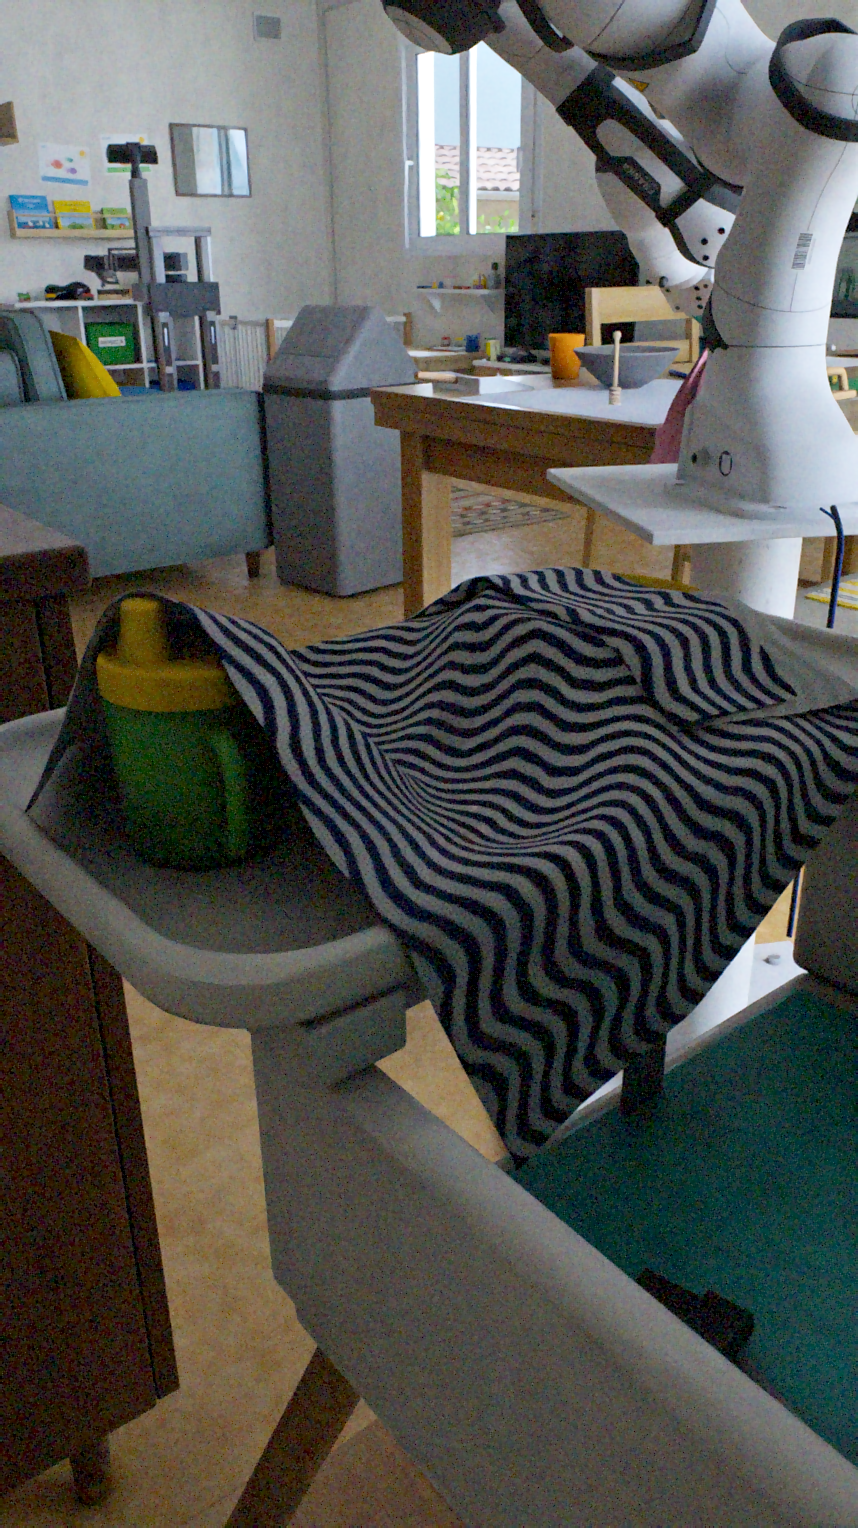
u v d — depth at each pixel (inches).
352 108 278.94
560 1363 12.52
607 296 112.53
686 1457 11.14
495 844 17.71
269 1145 17.50
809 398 41.62
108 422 131.10
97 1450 37.16
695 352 121.56
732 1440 10.69
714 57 38.17
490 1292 13.32
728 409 42.47
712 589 46.05
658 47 37.40
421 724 22.41
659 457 59.92
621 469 50.49
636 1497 12.02
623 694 20.51
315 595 142.24
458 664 22.97
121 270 247.38
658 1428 11.38
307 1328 18.91
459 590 25.31
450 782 20.41
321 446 134.17
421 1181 13.99
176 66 266.51
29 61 248.60
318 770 16.31
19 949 27.97
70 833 18.89
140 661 16.66
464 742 21.46
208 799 17.13
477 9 38.43
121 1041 30.71
